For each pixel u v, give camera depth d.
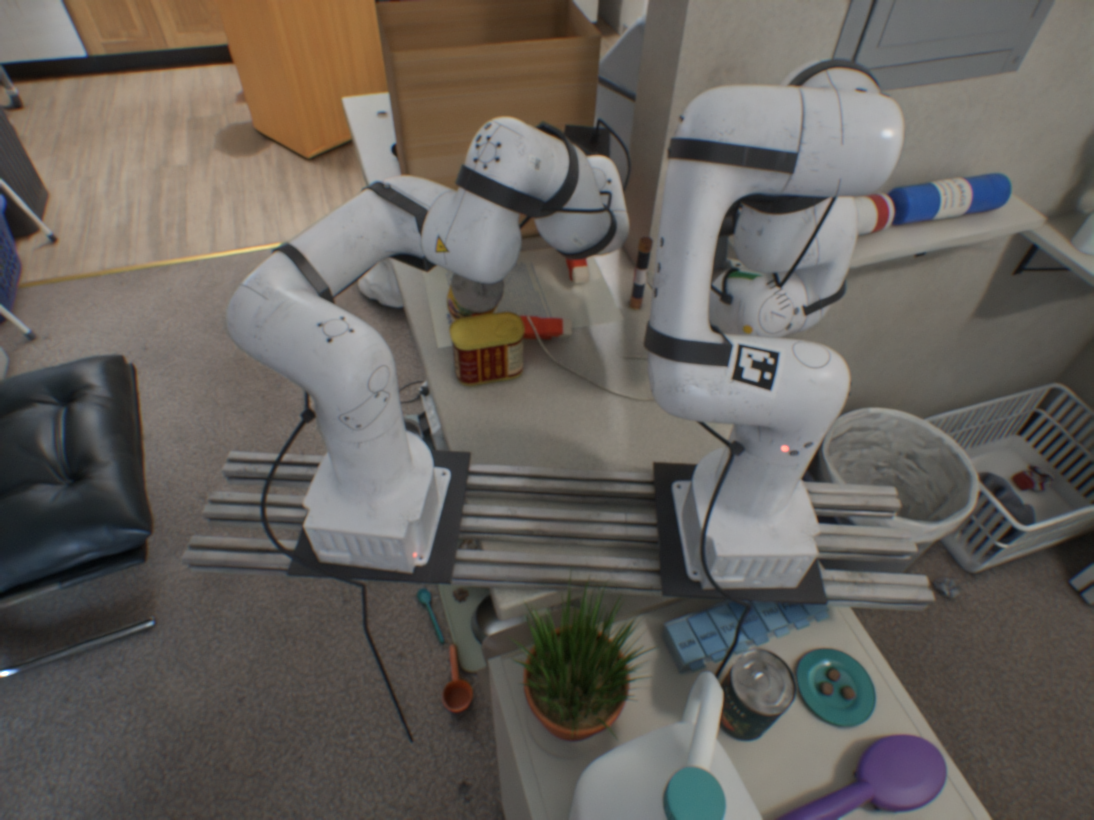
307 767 1.471
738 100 0.510
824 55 0.964
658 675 0.811
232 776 1.456
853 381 1.654
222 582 1.746
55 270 2.547
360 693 1.575
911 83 1.047
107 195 2.884
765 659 0.728
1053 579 1.828
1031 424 2.135
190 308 2.432
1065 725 1.581
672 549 0.769
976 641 1.706
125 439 1.603
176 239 2.698
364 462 0.661
